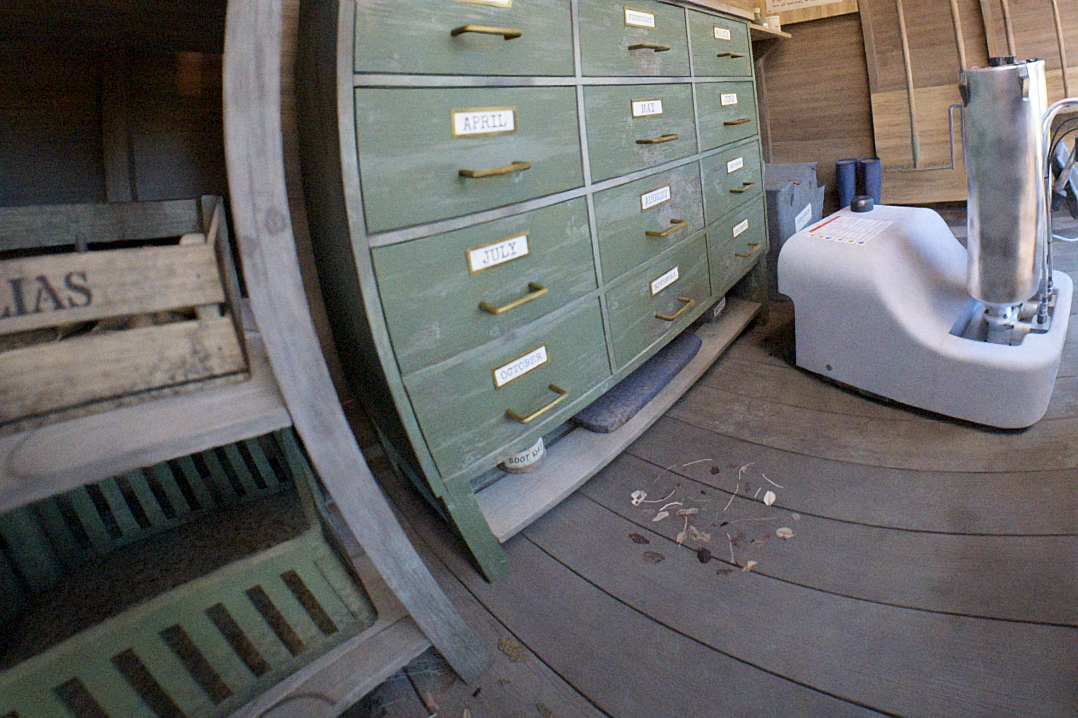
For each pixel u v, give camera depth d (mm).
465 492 324
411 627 130
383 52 394
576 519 436
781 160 2239
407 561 166
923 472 445
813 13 2128
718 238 937
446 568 278
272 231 206
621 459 602
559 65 617
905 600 210
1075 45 1455
